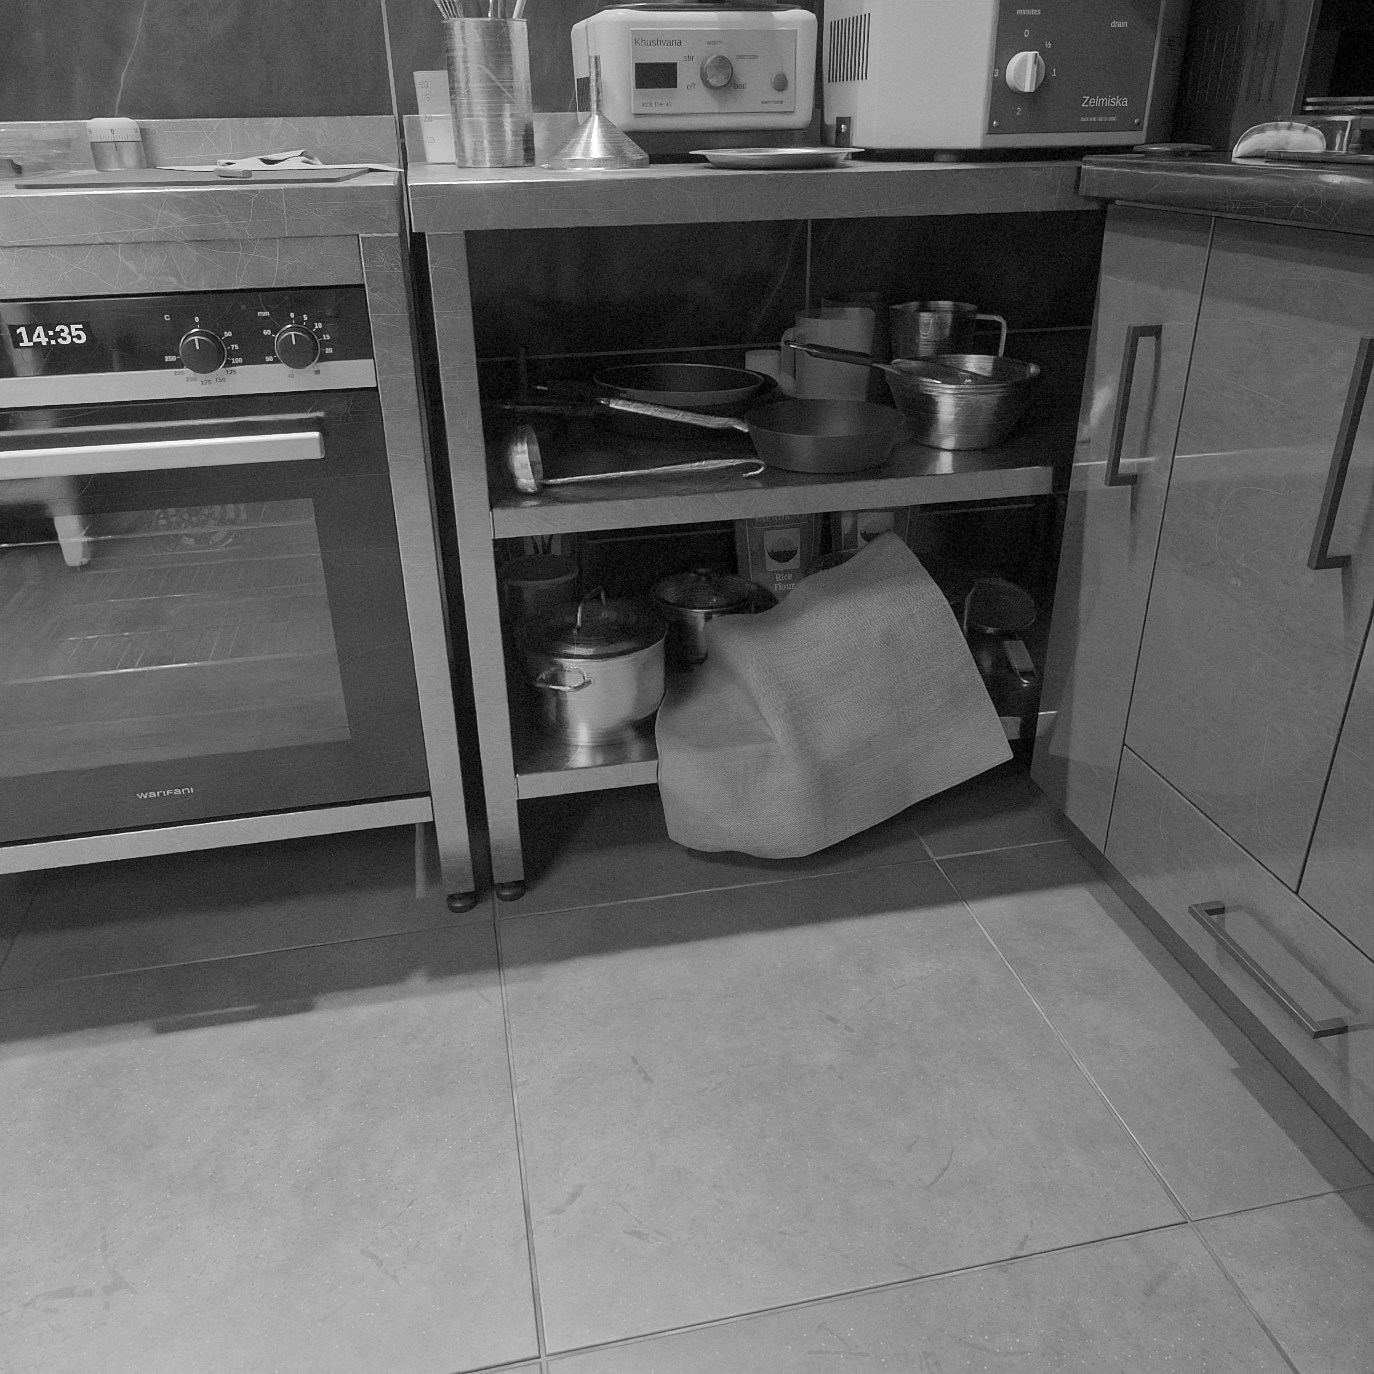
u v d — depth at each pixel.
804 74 1.442
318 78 1.575
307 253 1.138
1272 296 1.033
